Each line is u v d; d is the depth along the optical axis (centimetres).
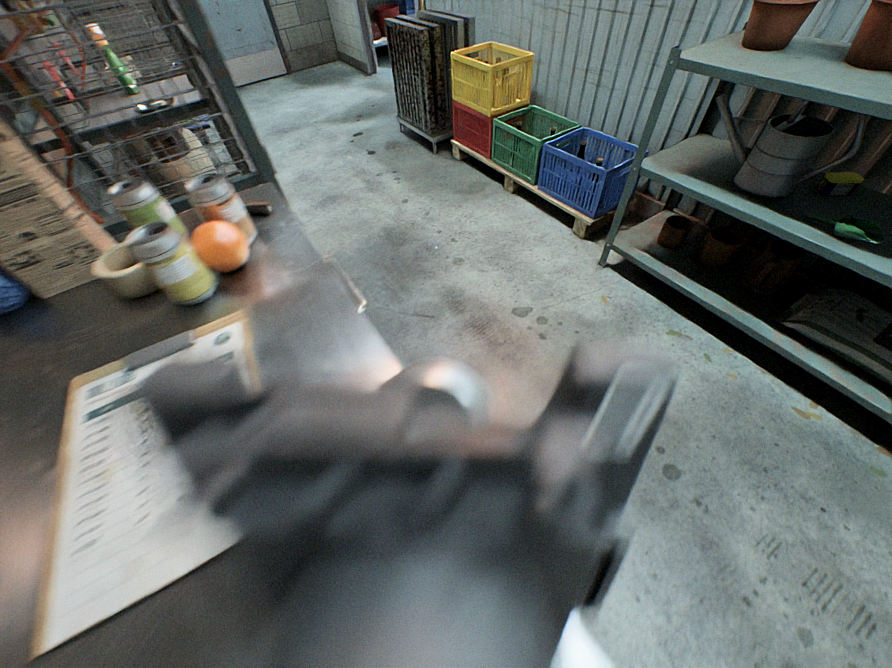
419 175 247.3
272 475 6.6
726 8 131.1
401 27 226.2
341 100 354.0
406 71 245.3
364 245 202.7
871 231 99.4
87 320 55.7
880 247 99.7
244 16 374.0
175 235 49.5
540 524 6.4
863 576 94.2
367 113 326.7
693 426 123.1
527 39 206.9
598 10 167.9
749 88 136.1
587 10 172.7
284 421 6.7
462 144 246.0
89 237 58.5
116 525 35.6
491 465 6.4
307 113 339.6
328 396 7.1
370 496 6.8
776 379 131.3
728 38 117.7
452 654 5.4
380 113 324.1
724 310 135.5
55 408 45.7
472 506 6.6
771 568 97.0
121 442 41.3
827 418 120.9
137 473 38.8
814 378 130.3
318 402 7.0
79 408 44.8
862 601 91.1
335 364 46.4
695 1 137.2
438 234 203.4
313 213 228.3
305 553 7.0
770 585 94.8
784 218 110.7
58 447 42.2
